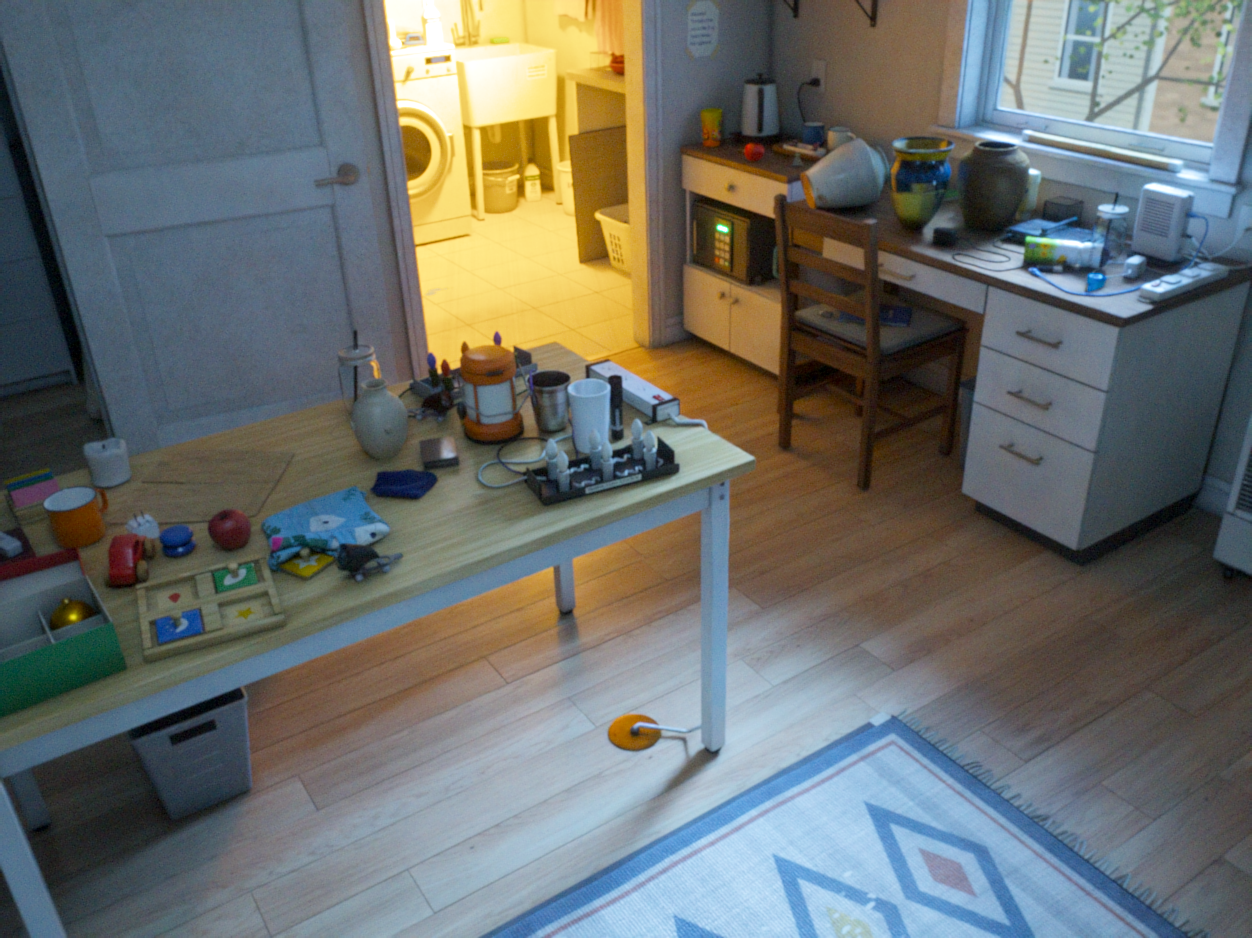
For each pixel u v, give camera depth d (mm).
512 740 2491
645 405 2245
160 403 3404
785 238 3315
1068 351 2785
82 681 1545
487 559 1812
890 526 3239
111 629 1542
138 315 3266
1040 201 3437
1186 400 2967
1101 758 2383
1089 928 2001
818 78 4068
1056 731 2460
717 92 4197
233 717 2257
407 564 1796
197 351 3377
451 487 2017
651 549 3171
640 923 2043
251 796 2366
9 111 4223
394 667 2735
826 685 2624
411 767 2427
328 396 3616
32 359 4223
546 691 2637
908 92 3749
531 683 2665
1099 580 2966
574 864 2175
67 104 2955
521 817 2288
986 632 2782
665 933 2023
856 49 3888
